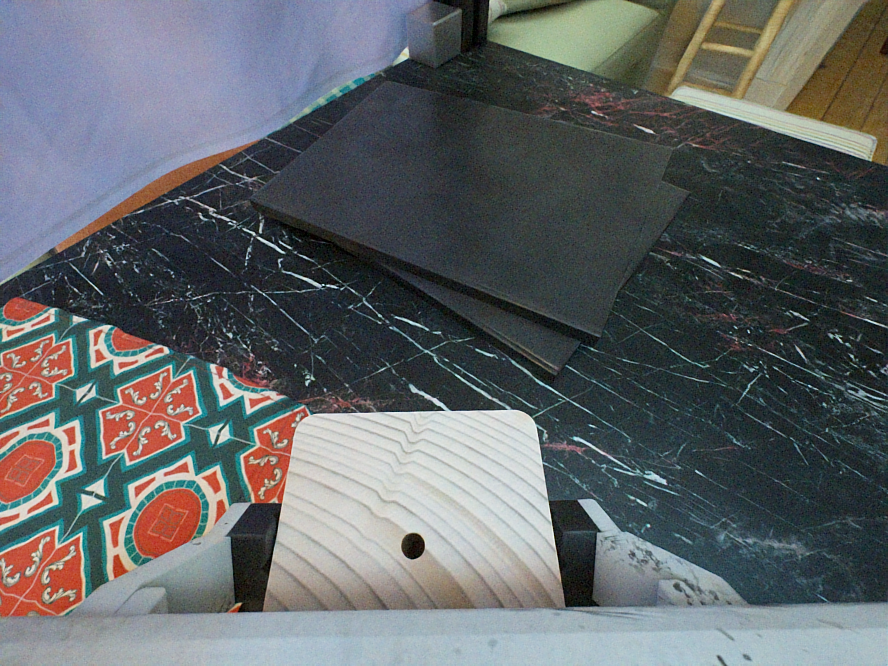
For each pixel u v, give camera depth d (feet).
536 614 0.196
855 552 0.489
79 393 0.651
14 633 0.183
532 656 0.171
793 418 0.582
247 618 0.193
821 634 0.182
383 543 0.314
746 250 0.761
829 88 5.517
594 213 0.749
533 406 0.611
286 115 1.076
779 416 0.585
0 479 0.580
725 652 0.173
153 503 0.551
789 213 0.809
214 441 0.596
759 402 0.598
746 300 0.699
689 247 0.772
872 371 0.616
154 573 0.255
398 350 0.677
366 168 0.857
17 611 0.490
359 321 0.713
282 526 0.324
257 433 0.600
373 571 0.304
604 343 0.665
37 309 0.754
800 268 0.732
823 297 0.695
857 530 0.502
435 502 0.328
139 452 0.592
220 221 0.878
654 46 4.322
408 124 0.943
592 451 0.570
